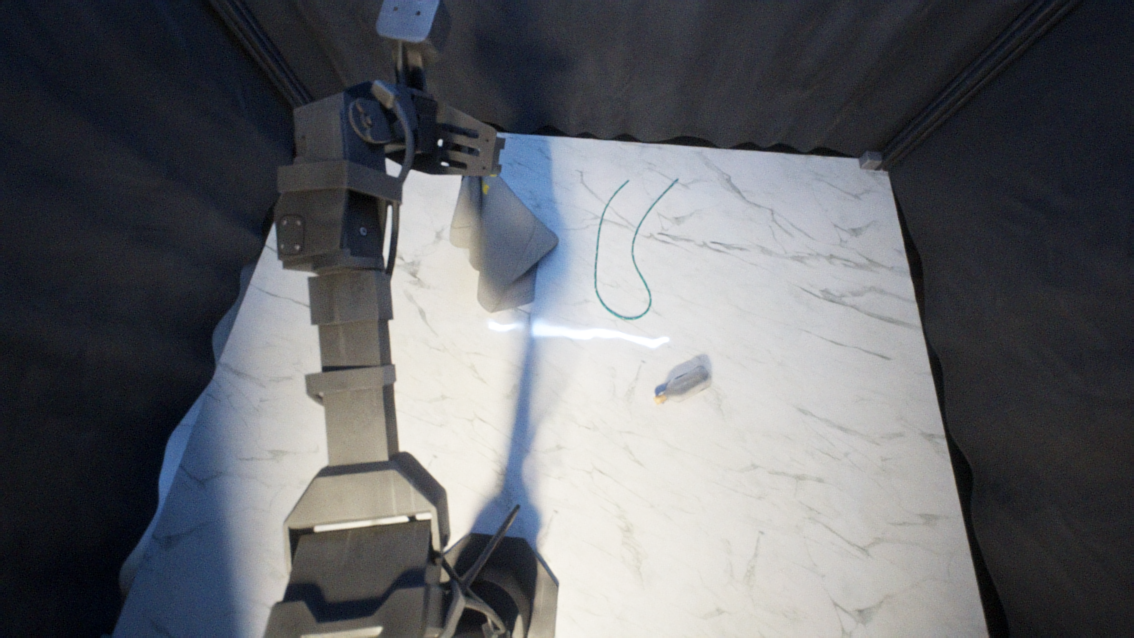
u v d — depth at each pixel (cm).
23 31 45.7
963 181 69.6
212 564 61.1
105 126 53.2
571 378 70.8
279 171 27.5
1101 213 51.1
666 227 81.1
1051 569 52.7
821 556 61.5
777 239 80.2
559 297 76.0
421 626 23.3
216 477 65.3
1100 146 51.9
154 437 64.9
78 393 53.3
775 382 70.5
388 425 27.5
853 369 71.3
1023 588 56.3
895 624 58.6
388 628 23.2
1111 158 50.9
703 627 58.5
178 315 66.8
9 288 45.6
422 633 23.2
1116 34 50.3
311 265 27.8
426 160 38.5
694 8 62.2
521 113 84.0
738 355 72.2
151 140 59.8
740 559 61.4
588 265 78.2
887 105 75.7
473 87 82.0
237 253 75.8
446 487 64.8
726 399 69.5
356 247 27.3
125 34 54.2
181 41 61.6
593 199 83.3
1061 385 53.1
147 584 60.3
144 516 61.8
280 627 23.4
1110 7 50.9
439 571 27.8
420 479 27.5
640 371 71.2
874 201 83.2
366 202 28.6
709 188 84.3
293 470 65.6
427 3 31.4
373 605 24.3
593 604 59.4
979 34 61.8
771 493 64.5
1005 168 62.9
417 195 83.7
